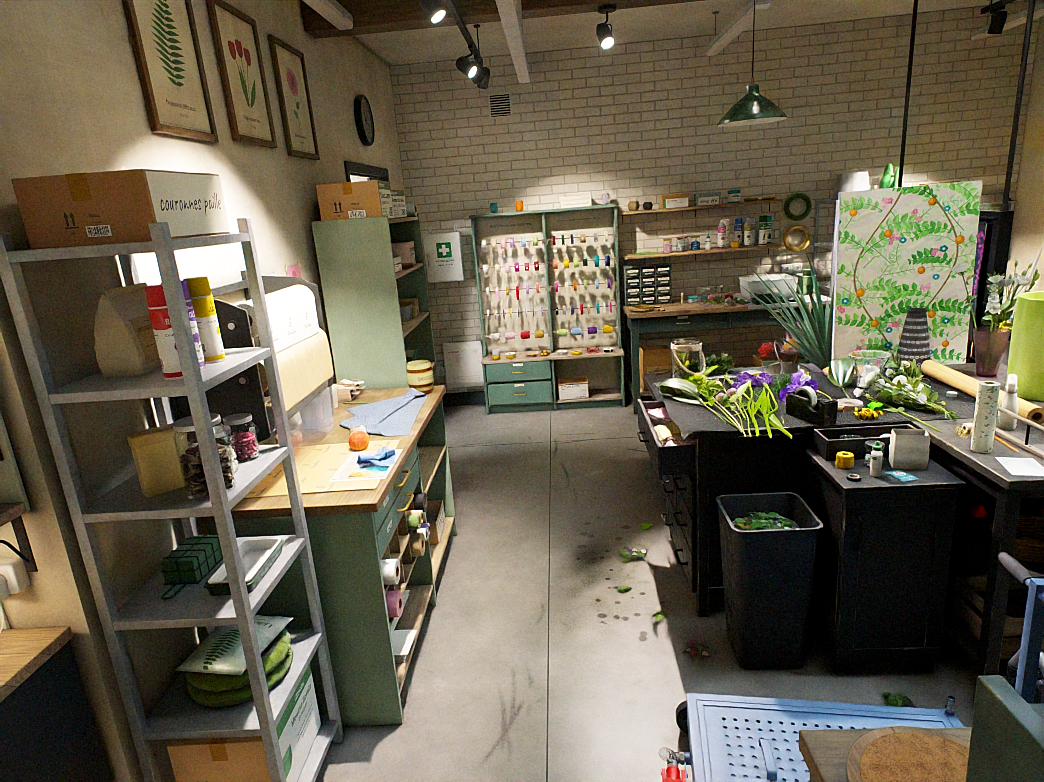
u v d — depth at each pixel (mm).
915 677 2519
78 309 1819
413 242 4243
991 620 2247
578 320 6094
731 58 5474
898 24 5357
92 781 1824
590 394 6111
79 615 1777
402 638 2714
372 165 4868
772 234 5841
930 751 1055
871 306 3343
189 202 1695
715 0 4448
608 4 3587
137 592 1946
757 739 2067
